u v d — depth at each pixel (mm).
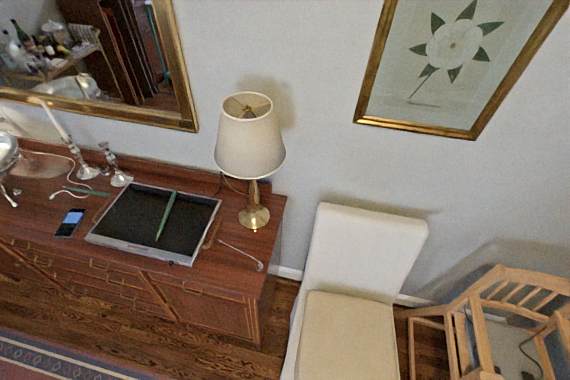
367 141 1052
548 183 1002
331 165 1179
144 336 1773
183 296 1306
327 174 1221
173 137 1279
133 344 1742
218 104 1090
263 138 844
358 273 1345
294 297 1946
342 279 1389
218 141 897
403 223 1177
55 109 1272
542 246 1231
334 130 1051
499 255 1339
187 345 1743
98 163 1486
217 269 1104
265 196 1352
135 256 1136
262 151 864
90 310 1871
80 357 1688
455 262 1458
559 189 1009
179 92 1056
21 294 1935
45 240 1178
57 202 1311
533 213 1113
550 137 883
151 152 1392
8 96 1298
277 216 1275
